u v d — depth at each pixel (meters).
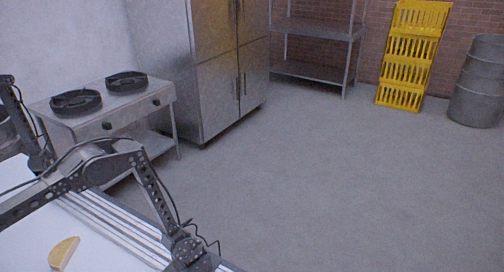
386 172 2.808
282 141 3.274
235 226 2.296
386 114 3.754
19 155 1.649
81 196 1.360
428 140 3.250
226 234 2.233
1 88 1.013
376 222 2.307
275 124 3.582
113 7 2.737
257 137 3.348
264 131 3.452
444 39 3.819
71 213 1.267
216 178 2.771
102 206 1.281
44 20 2.315
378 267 1.984
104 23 2.710
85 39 2.611
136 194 2.604
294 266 2.002
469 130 3.410
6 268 1.064
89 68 2.712
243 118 3.715
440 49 3.889
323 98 4.162
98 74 2.798
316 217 2.360
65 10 2.417
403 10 3.917
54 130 2.607
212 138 3.343
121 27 2.856
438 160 2.949
